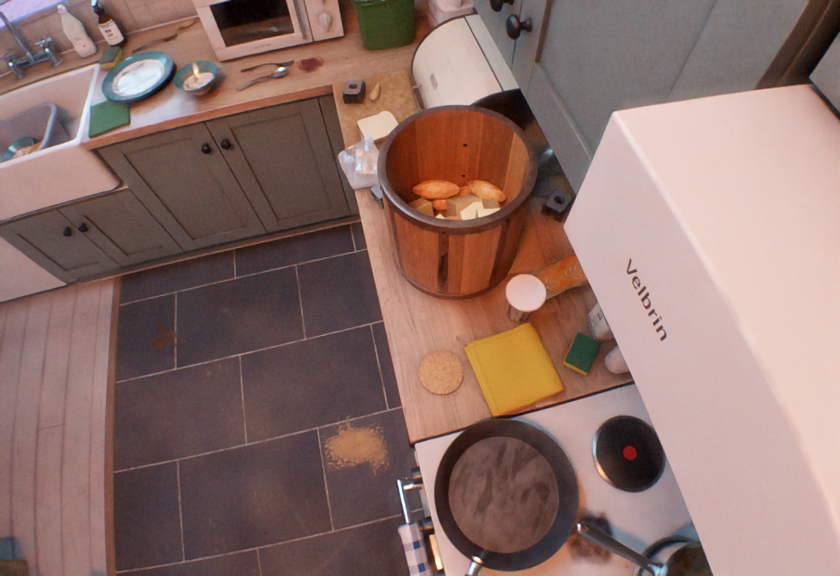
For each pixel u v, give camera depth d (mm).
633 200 239
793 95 247
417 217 830
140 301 2129
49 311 2110
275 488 1730
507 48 718
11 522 1630
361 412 1866
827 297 184
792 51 264
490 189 1082
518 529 853
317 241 2270
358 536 1646
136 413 1871
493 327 1064
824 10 235
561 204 1180
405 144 979
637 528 856
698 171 218
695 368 216
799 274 190
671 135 230
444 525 828
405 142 975
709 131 232
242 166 1724
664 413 253
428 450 940
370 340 2015
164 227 1899
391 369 1950
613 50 456
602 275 293
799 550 160
